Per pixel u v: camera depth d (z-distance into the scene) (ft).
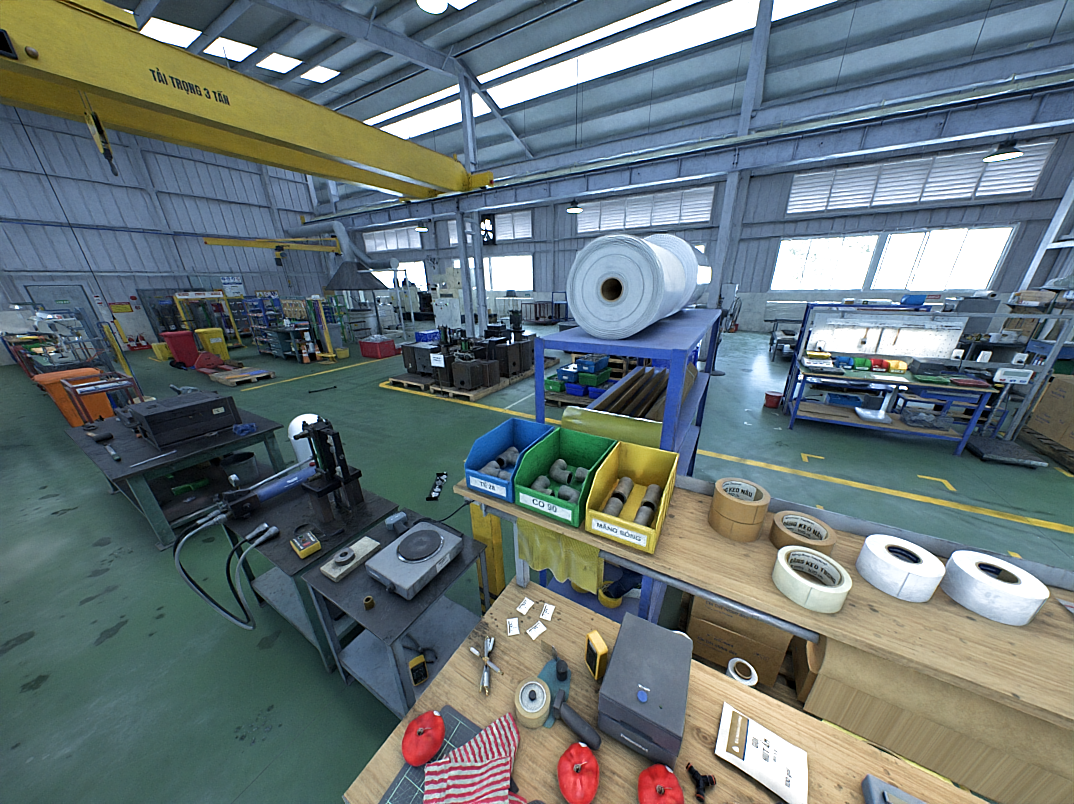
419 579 4.564
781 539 2.239
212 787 4.657
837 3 23.788
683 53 28.708
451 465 12.725
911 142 18.734
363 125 23.704
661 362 19.456
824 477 11.562
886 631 1.740
